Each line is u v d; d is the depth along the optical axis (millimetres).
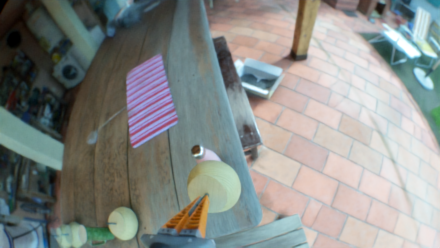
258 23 2103
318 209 1254
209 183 323
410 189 1275
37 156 553
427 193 1249
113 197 517
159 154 580
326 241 1166
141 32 924
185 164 566
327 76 1713
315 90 1638
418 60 1982
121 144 595
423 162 1365
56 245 422
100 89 729
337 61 1812
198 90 676
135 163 567
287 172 1357
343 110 1559
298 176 1346
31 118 847
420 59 2027
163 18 978
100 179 541
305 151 1416
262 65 1583
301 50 1647
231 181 340
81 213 481
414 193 1259
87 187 526
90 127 635
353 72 1758
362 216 1220
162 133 609
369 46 1979
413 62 1958
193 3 1045
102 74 781
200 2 1041
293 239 783
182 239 184
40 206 851
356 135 1467
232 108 1038
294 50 1698
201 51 771
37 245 237
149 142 597
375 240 1144
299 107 1565
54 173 1301
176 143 593
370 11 2279
